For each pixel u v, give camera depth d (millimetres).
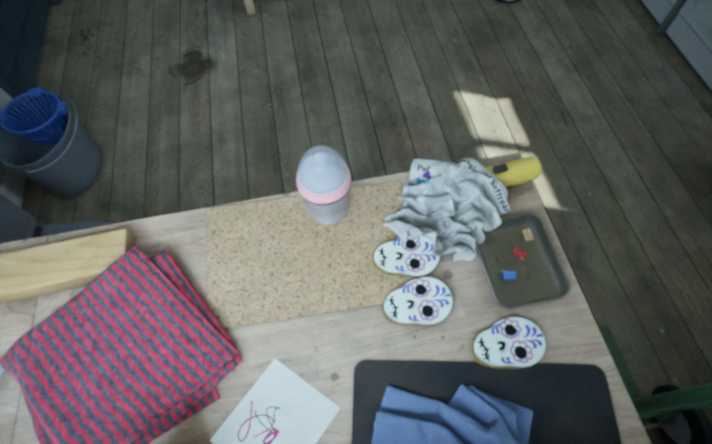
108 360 574
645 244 1637
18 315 641
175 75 2134
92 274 635
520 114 1948
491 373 580
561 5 2280
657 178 1770
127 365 570
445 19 2259
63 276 635
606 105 1957
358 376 584
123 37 2276
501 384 573
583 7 2266
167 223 706
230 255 671
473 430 517
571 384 570
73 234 702
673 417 1216
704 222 1672
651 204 1716
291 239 681
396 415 541
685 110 1928
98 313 603
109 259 646
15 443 562
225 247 678
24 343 579
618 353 1451
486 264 651
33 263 647
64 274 637
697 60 1995
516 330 598
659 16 2155
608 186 1766
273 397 576
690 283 1562
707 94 1966
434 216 675
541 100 1983
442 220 657
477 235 646
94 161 1833
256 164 1867
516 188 715
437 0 2332
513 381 574
